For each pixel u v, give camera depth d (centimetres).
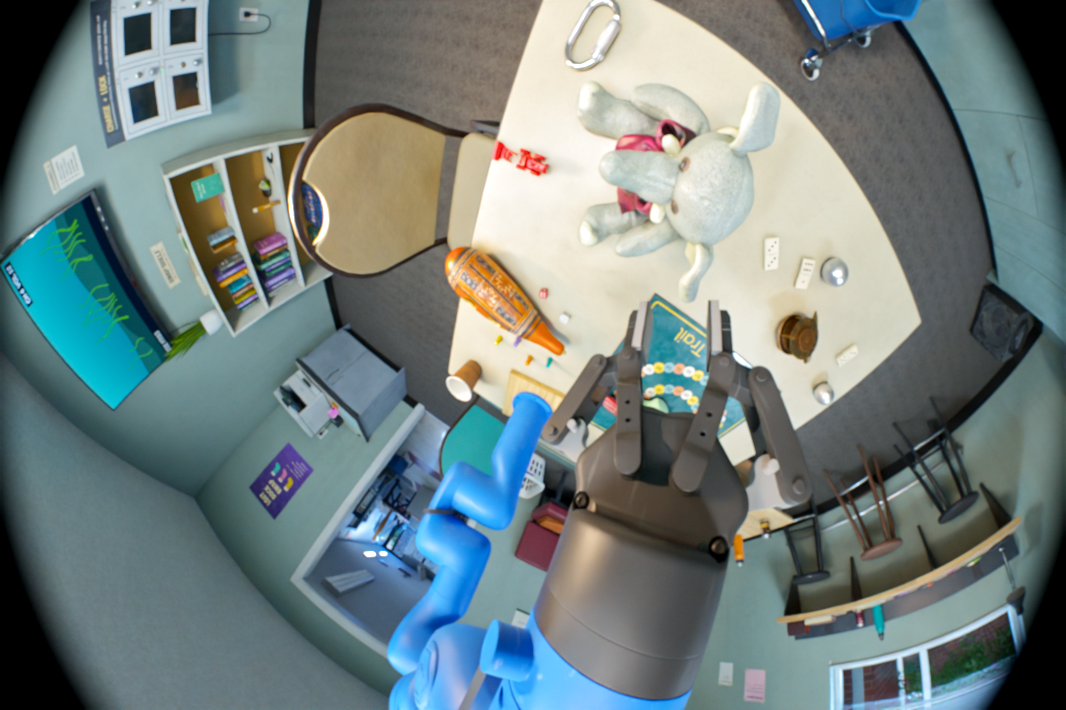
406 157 47.8
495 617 168.0
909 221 32.5
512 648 5.8
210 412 109.7
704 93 20.4
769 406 7.9
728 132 13.9
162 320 58.9
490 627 6.9
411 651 23.1
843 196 17.5
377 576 409.6
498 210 40.8
